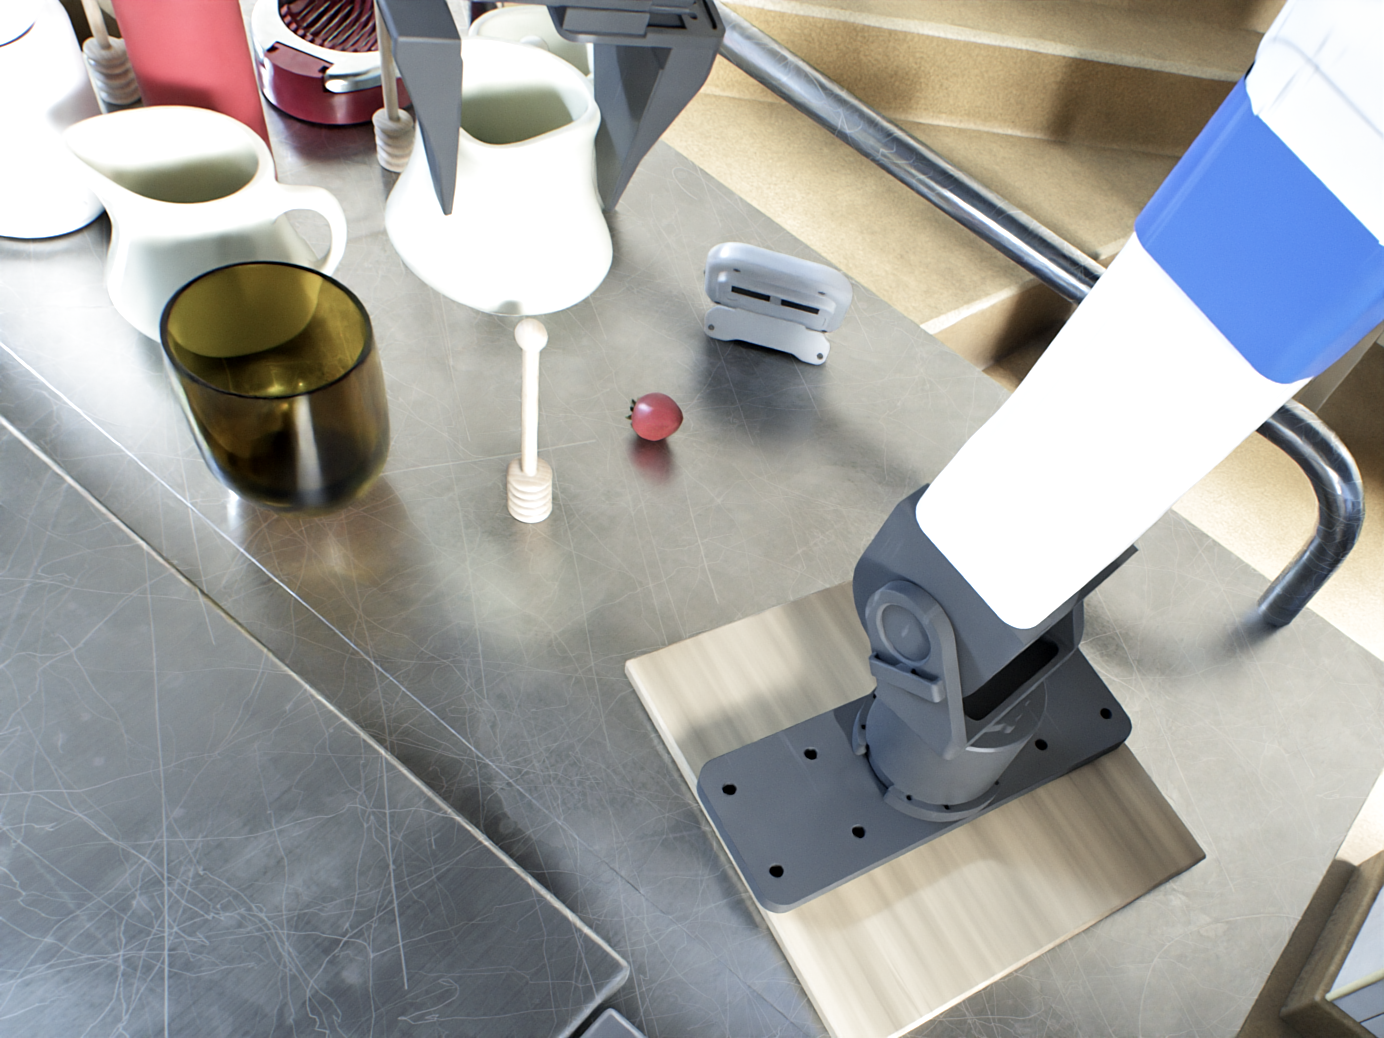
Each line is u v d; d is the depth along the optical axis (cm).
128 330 52.7
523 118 46.7
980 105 203.9
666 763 48.2
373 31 64.9
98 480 48.6
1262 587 61.4
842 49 191.2
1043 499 32.7
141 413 50.7
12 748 39.0
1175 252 25.5
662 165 67.1
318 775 41.0
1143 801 51.5
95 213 54.5
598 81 43.0
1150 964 48.8
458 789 45.5
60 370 50.8
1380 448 214.3
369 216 59.7
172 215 46.3
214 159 50.9
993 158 203.8
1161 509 31.8
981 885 47.5
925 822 47.2
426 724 46.6
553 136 41.4
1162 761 54.2
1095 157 211.4
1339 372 198.2
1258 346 25.4
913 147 55.7
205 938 37.5
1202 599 59.9
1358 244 22.7
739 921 45.5
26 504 43.6
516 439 54.8
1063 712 51.6
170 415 51.0
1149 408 28.6
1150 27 207.2
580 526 53.1
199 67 51.4
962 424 62.2
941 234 189.8
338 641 47.5
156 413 50.9
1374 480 209.4
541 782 46.5
